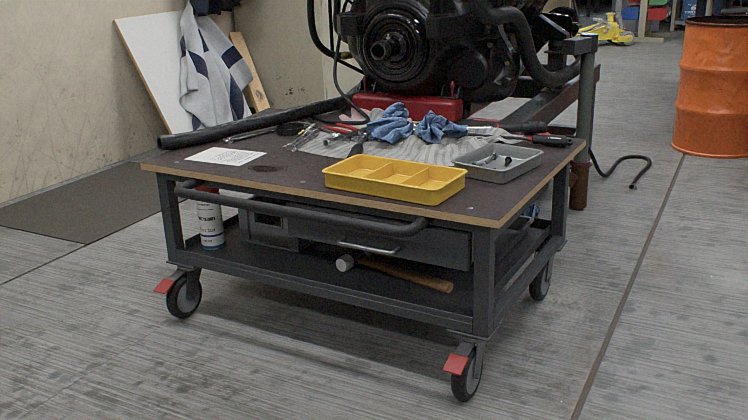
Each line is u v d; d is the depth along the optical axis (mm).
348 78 4244
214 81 3662
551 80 2300
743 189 2861
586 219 2617
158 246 2515
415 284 1747
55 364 1818
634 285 2117
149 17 3561
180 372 1764
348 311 2027
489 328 1560
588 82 2532
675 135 3411
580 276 2184
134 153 3623
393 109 2025
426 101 2167
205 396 1667
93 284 2246
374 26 2122
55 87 3163
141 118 3633
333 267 1855
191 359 1818
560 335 1867
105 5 3343
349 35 2150
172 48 3620
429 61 2097
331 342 1873
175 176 1879
